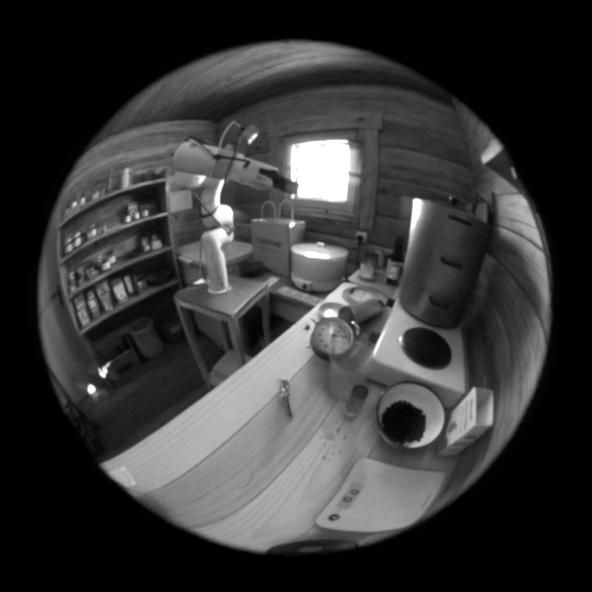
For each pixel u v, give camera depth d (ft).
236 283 3.472
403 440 0.897
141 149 3.005
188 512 0.377
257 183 1.261
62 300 1.983
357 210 3.623
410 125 2.120
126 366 4.194
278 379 1.485
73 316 2.296
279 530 0.412
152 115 2.176
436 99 1.112
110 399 3.170
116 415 2.831
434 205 1.254
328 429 1.105
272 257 4.306
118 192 2.628
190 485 0.623
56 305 1.712
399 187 2.963
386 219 3.412
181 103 2.337
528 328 0.454
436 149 2.098
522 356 0.452
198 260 4.315
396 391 1.193
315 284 3.547
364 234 3.745
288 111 3.288
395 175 2.895
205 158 1.015
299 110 3.150
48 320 1.227
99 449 1.173
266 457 0.919
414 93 1.415
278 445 1.001
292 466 0.871
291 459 0.915
